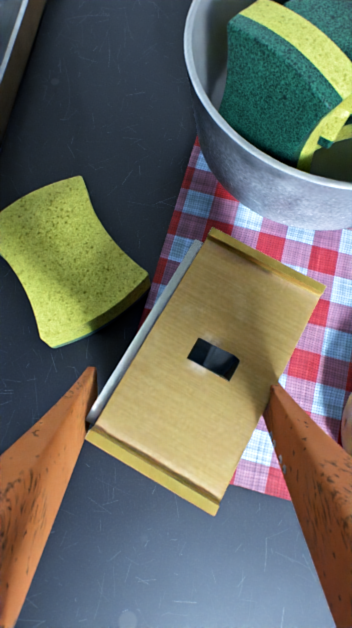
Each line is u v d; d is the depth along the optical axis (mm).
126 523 233
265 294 164
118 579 225
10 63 294
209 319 160
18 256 246
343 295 275
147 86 319
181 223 285
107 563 227
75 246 249
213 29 280
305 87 205
